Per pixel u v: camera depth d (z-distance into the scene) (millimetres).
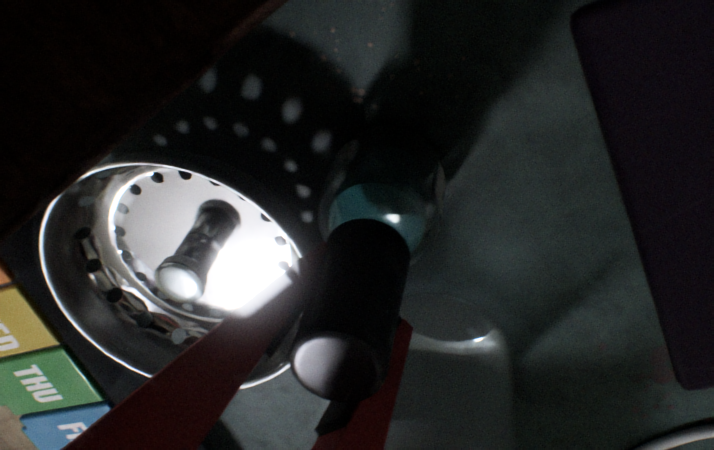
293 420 267
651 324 214
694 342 98
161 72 76
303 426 268
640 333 216
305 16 180
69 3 71
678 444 233
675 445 234
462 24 175
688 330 97
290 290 149
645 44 77
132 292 226
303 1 178
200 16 76
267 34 185
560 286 212
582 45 79
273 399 263
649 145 84
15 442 1767
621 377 227
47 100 72
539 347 226
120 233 231
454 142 192
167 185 202
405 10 175
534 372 233
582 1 167
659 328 214
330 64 186
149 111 168
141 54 74
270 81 192
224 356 133
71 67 72
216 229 208
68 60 72
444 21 175
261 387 260
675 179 85
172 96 171
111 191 206
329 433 147
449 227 208
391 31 179
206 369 129
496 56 177
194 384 127
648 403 231
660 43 77
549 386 235
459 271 216
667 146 83
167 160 179
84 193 201
